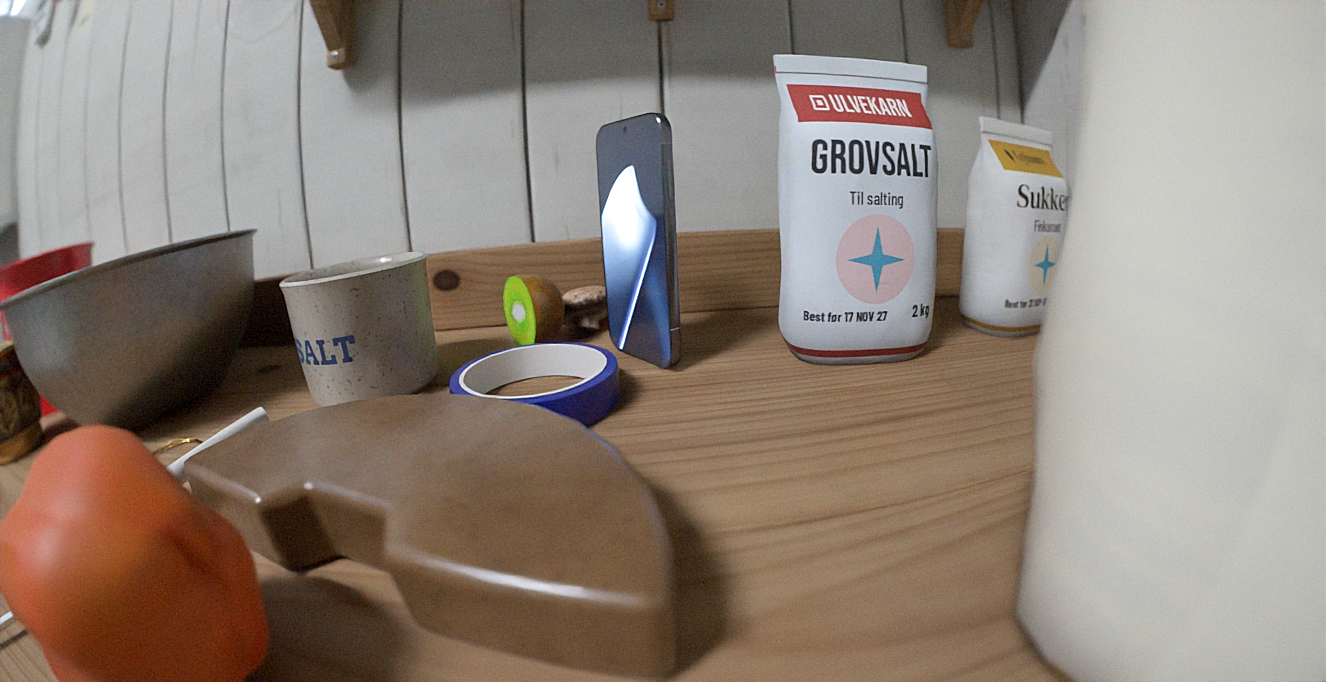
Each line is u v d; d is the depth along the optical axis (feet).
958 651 0.303
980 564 0.395
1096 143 0.211
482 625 0.317
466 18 1.143
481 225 1.327
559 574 0.307
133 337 0.545
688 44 1.240
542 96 1.242
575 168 1.312
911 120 0.825
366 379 0.772
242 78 1.063
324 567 0.404
